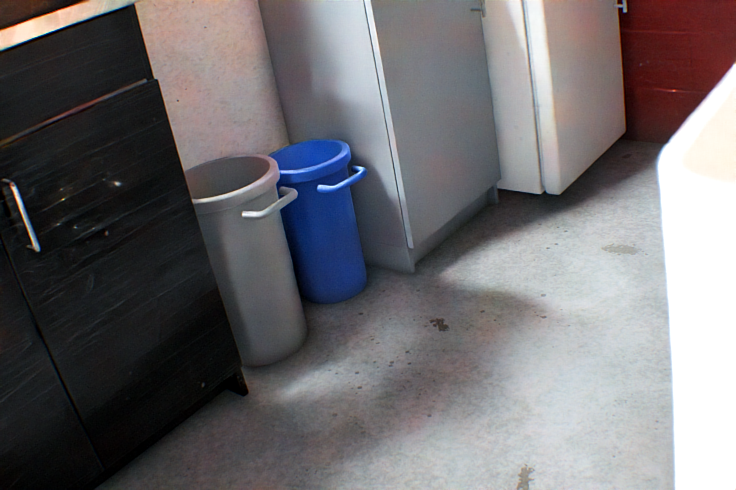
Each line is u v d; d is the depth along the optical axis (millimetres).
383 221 1960
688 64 2289
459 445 1374
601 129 2334
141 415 1391
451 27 1922
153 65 1678
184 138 1781
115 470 1449
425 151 1913
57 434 1248
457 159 2034
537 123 2109
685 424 341
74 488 1287
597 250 1922
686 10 2211
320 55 1834
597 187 2258
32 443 1209
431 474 1318
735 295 281
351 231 1875
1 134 1099
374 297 1914
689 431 338
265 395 1618
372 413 1504
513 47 2031
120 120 1266
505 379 1525
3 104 1093
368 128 1845
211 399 1631
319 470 1377
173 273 1407
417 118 1866
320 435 1469
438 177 1976
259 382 1666
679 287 308
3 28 1057
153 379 1403
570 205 2182
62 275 1221
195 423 1565
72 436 1273
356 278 1920
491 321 1724
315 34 1812
